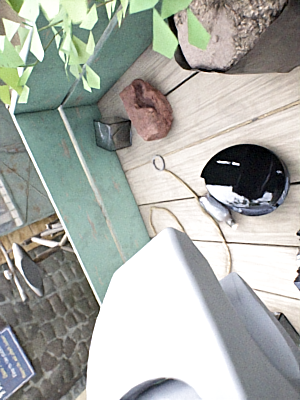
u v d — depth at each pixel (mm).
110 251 666
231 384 62
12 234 2791
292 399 75
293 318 473
